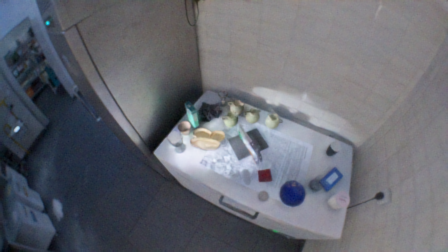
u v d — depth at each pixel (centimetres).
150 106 97.1
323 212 76.9
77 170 159.2
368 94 82.3
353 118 100.1
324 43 77.5
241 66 117.3
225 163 97.1
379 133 89.4
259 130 113.3
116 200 145.6
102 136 199.0
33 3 83.4
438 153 32.6
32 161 145.9
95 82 56.2
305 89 105.3
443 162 28.2
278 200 83.0
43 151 164.4
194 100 146.4
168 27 83.8
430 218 23.8
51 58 167.9
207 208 152.5
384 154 75.7
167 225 137.2
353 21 60.6
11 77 97.8
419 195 35.7
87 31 42.9
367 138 104.0
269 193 85.7
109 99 66.7
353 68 77.7
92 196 142.0
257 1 77.6
